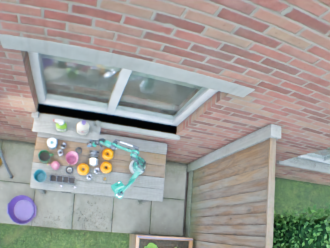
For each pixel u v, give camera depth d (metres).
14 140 2.909
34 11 1.015
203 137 2.828
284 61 1.494
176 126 2.776
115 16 1.124
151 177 2.890
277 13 1.127
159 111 2.703
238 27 1.230
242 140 2.765
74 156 2.530
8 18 1.023
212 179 3.334
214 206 3.228
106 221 3.405
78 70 2.785
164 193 3.793
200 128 2.579
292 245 2.640
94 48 1.351
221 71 1.620
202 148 3.207
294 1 1.050
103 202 3.406
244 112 2.201
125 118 2.541
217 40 1.330
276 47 1.373
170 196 3.829
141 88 3.122
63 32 1.192
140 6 1.075
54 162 2.387
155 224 3.702
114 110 2.387
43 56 1.685
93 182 2.609
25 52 1.390
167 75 1.659
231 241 2.835
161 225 3.739
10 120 2.290
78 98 2.340
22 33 1.148
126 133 2.736
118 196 2.434
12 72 1.492
